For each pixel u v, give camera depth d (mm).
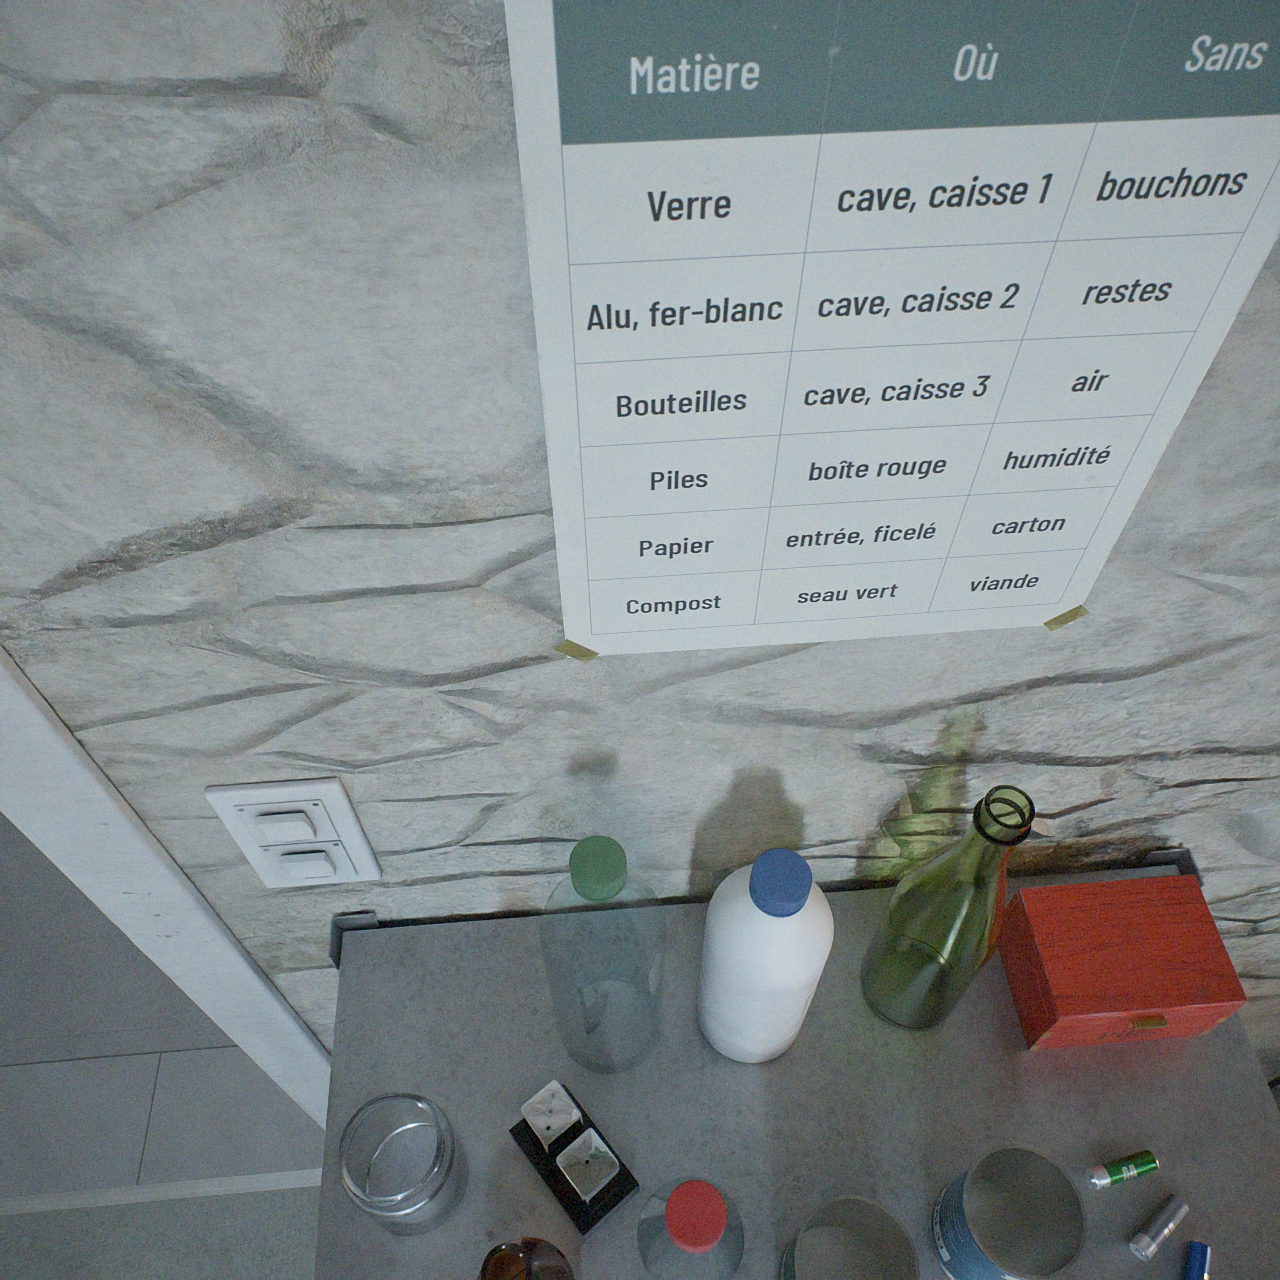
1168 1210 747
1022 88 372
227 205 385
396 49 347
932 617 616
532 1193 766
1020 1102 803
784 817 808
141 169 372
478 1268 737
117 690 610
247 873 806
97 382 441
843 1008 845
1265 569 611
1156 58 368
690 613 594
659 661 633
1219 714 740
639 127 372
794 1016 746
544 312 429
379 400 461
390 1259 741
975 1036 832
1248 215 421
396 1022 838
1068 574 595
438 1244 746
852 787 779
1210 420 513
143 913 816
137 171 372
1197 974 781
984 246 422
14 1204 1618
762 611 598
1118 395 490
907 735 726
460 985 856
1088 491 541
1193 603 632
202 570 536
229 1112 1698
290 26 339
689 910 894
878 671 661
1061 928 802
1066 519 557
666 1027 836
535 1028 835
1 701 587
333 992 1020
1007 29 356
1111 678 691
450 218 396
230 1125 1686
